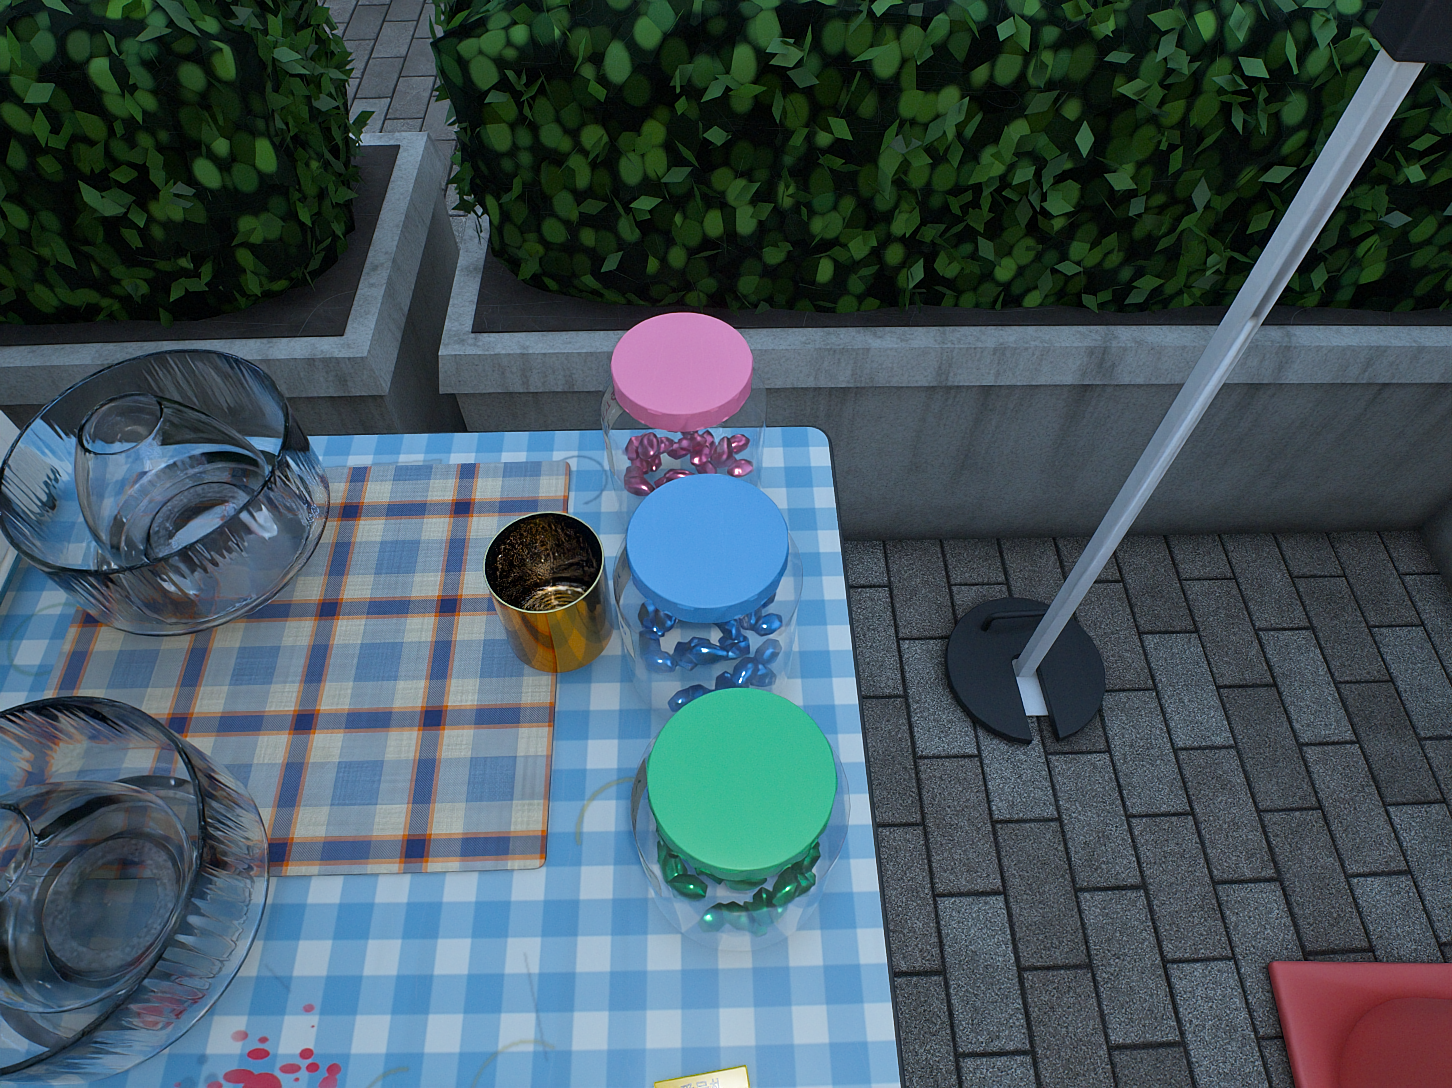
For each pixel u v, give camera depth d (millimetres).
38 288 1133
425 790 613
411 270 1333
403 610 689
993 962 1205
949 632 1479
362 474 760
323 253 1192
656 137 1008
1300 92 976
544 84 940
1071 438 1358
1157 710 1405
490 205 1111
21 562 714
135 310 1192
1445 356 1218
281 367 1180
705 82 947
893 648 1463
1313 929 1227
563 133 992
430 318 1465
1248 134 999
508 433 790
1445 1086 961
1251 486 1472
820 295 1197
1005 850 1287
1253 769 1353
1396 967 1178
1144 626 1487
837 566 718
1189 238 1103
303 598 694
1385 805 1325
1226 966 1201
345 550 718
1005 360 1207
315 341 1187
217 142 998
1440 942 1217
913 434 1341
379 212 1332
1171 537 1585
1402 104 978
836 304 1207
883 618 1493
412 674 660
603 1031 537
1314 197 700
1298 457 1410
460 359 1181
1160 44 908
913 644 1467
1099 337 1203
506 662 666
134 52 911
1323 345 1201
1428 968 1176
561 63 913
